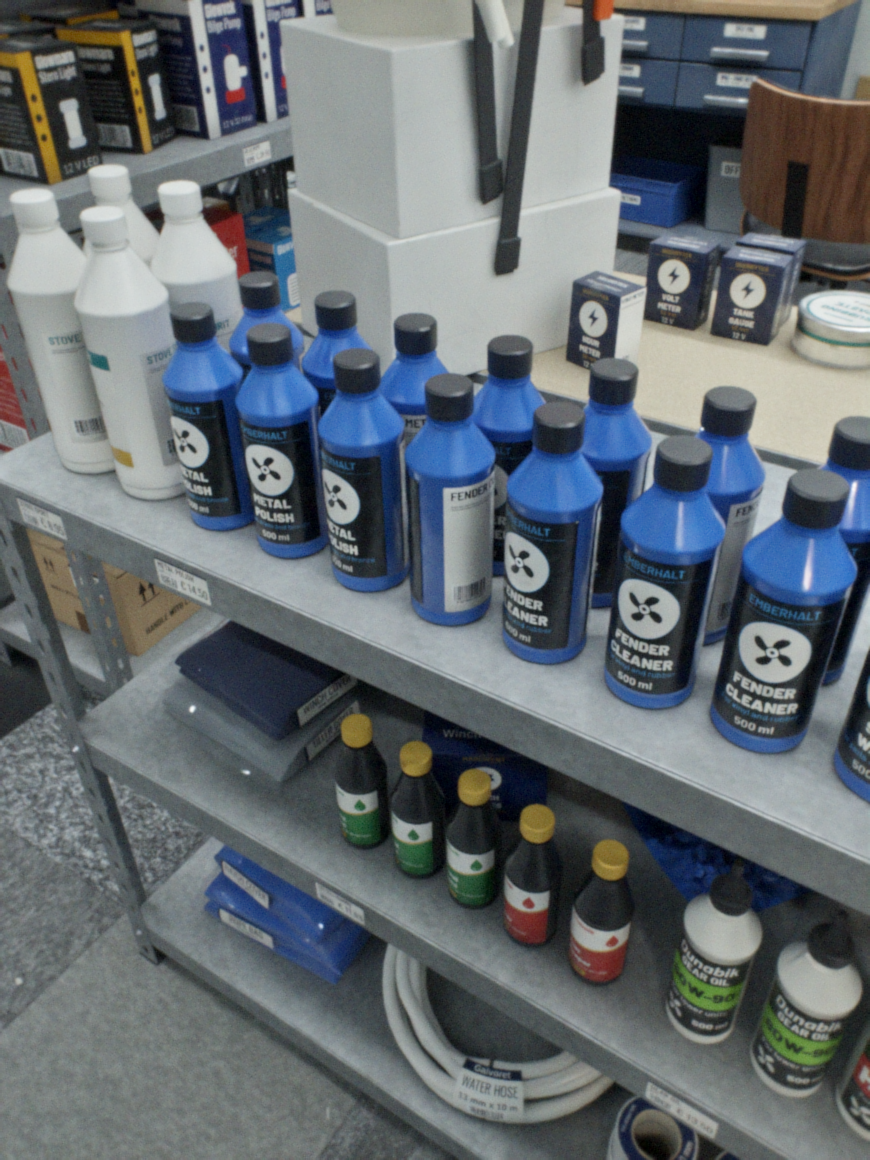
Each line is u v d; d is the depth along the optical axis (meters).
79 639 1.963
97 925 1.584
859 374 1.153
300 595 0.833
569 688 0.738
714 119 4.080
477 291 1.113
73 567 1.686
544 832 0.894
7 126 1.435
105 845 1.374
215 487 0.879
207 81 1.620
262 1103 1.361
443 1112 1.251
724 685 0.675
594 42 1.023
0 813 1.769
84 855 1.693
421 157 0.995
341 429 0.747
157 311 0.858
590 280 1.135
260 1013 1.386
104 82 1.540
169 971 1.518
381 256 1.038
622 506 0.752
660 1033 0.917
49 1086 1.385
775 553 0.602
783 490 0.955
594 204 1.141
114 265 0.833
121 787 1.812
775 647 0.625
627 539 0.651
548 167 1.096
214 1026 1.448
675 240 1.239
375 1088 1.287
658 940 0.993
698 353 1.207
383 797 1.048
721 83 3.510
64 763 1.861
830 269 2.634
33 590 1.124
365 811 1.042
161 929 1.463
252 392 0.789
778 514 0.922
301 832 1.105
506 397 0.759
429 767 0.971
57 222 0.886
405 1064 1.299
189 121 1.666
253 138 1.680
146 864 1.675
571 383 1.147
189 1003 1.477
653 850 1.063
